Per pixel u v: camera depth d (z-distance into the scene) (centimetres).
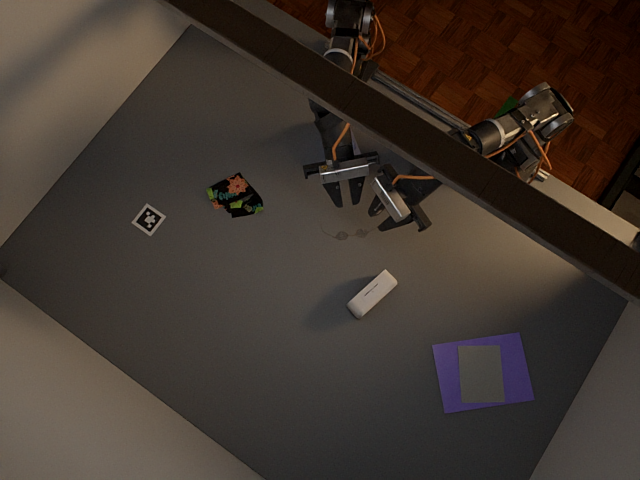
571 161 245.7
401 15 263.3
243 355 136.5
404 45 259.4
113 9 127.8
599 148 247.2
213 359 136.3
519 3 265.0
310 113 152.1
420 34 260.8
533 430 132.4
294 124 151.3
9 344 98.0
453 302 139.7
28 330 114.2
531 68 256.7
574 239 44.8
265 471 130.1
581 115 251.1
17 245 143.0
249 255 142.5
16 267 141.6
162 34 149.8
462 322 138.5
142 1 134.9
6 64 110.6
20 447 65.7
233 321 138.5
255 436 132.0
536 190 45.8
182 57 156.1
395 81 152.2
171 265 141.9
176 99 153.0
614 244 44.7
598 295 140.2
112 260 142.1
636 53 258.7
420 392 134.5
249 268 141.7
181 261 142.1
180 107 152.4
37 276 141.1
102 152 149.2
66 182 147.2
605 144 247.7
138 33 140.7
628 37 260.7
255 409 133.5
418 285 140.8
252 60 49.8
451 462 130.7
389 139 46.8
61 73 125.4
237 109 152.3
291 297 140.0
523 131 101.0
